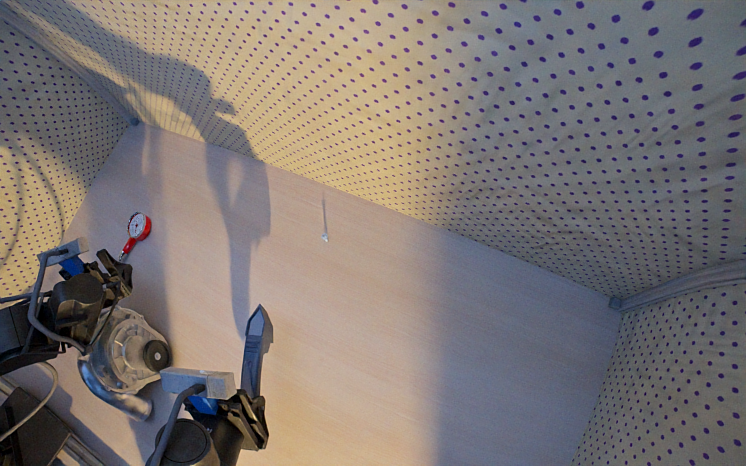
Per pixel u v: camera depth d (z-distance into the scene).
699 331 0.308
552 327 0.545
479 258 0.597
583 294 0.558
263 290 0.607
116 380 0.452
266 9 0.279
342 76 0.347
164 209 0.685
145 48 0.414
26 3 0.420
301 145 0.550
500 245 0.574
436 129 0.368
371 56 0.301
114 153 0.770
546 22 0.185
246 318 0.592
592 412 0.479
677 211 0.267
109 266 0.471
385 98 0.355
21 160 0.556
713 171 0.204
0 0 0.449
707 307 0.308
